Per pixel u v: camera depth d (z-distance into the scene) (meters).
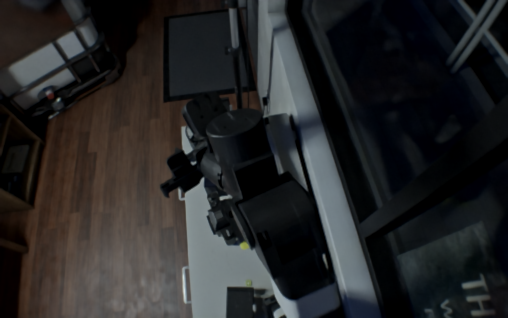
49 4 1.388
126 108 1.941
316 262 0.274
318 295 0.271
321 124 0.950
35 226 1.560
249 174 0.290
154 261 1.478
